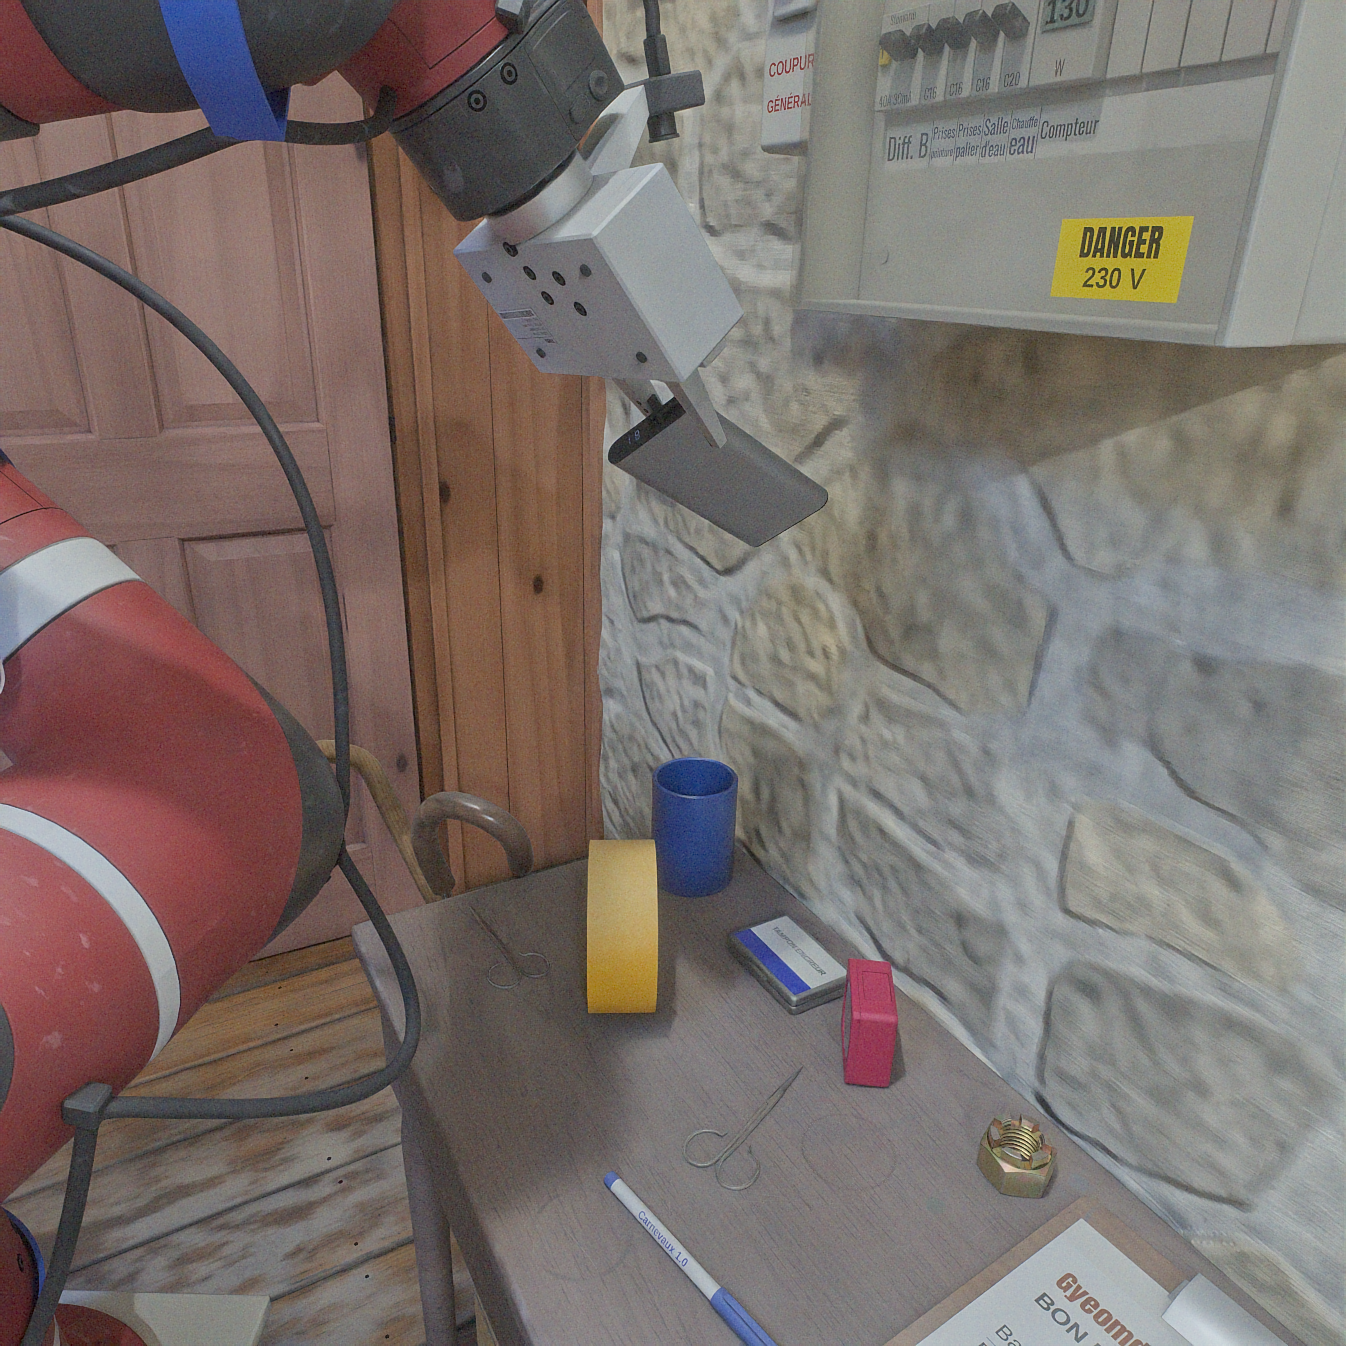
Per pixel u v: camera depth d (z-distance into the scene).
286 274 1.573
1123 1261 0.560
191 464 1.599
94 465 1.538
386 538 1.787
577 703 2.179
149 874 0.396
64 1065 0.355
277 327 1.590
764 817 0.919
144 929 0.386
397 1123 1.613
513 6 0.411
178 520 1.620
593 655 1.192
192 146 0.341
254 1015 1.831
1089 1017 0.626
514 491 1.936
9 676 0.467
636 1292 0.541
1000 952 0.687
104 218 1.435
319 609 1.781
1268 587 0.484
